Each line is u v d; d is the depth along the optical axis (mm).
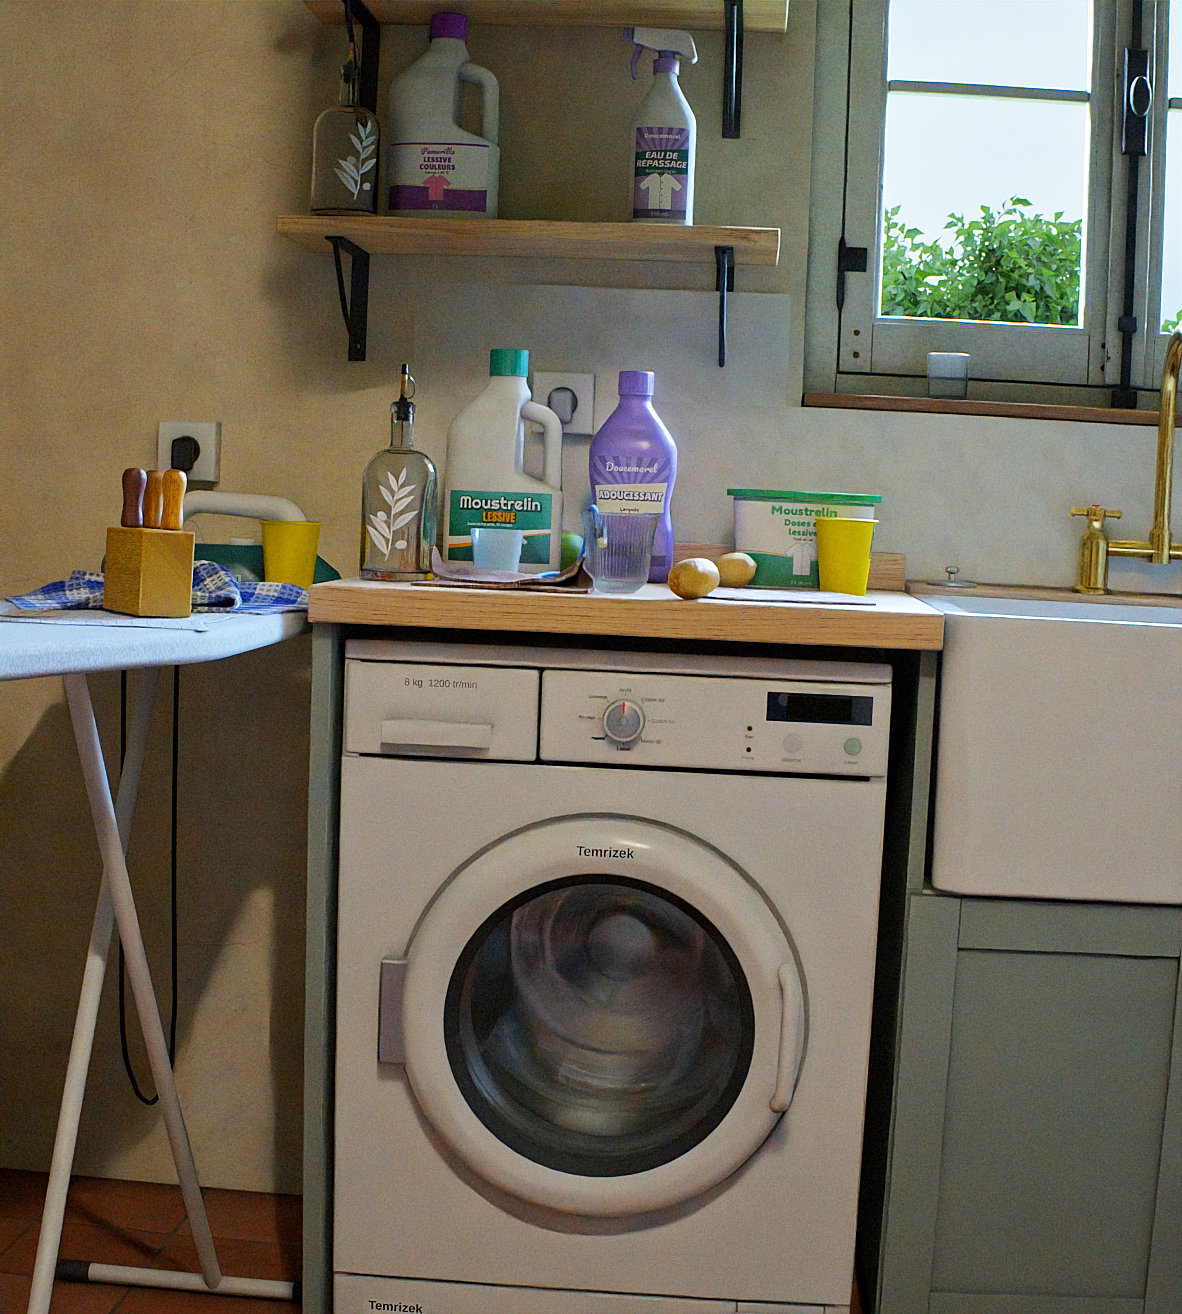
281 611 2171
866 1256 2474
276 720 2858
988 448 2734
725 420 2755
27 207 2797
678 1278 2306
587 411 2729
